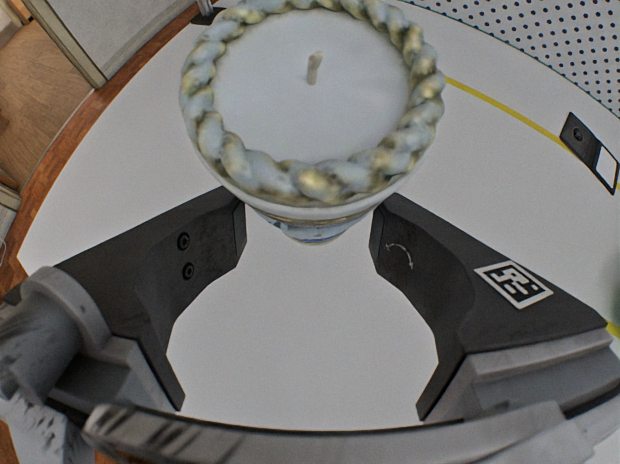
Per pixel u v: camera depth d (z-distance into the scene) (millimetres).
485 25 414
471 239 73
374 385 261
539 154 337
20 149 1377
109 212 336
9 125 1509
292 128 56
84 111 1400
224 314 290
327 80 57
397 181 54
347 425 249
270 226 319
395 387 259
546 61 395
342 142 55
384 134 55
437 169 333
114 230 327
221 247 91
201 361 275
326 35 58
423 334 275
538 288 51
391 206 93
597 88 356
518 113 361
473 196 320
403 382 260
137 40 1503
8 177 1201
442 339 65
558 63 379
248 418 254
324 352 275
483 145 343
